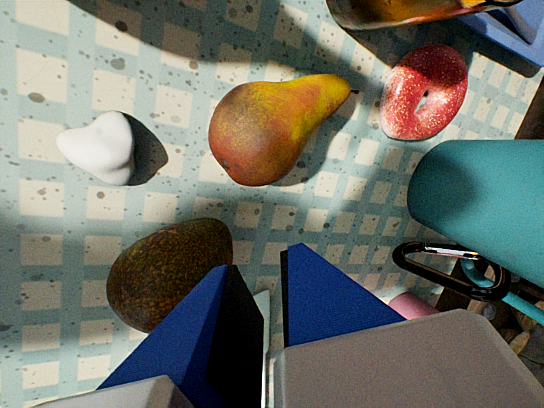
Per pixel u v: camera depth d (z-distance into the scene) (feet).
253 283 0.943
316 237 0.980
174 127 0.680
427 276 0.999
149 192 0.710
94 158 0.569
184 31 0.619
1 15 0.504
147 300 0.548
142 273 0.559
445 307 5.388
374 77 0.845
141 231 0.737
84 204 0.663
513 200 0.755
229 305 0.168
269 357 1.105
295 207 0.901
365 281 1.171
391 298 1.287
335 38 0.756
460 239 0.938
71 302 0.732
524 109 1.179
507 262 0.811
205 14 0.623
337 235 1.016
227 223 0.826
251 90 0.561
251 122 0.541
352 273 1.121
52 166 0.613
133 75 0.611
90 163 0.575
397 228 1.131
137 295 0.551
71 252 0.689
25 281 0.672
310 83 0.627
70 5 0.534
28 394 0.775
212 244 0.649
